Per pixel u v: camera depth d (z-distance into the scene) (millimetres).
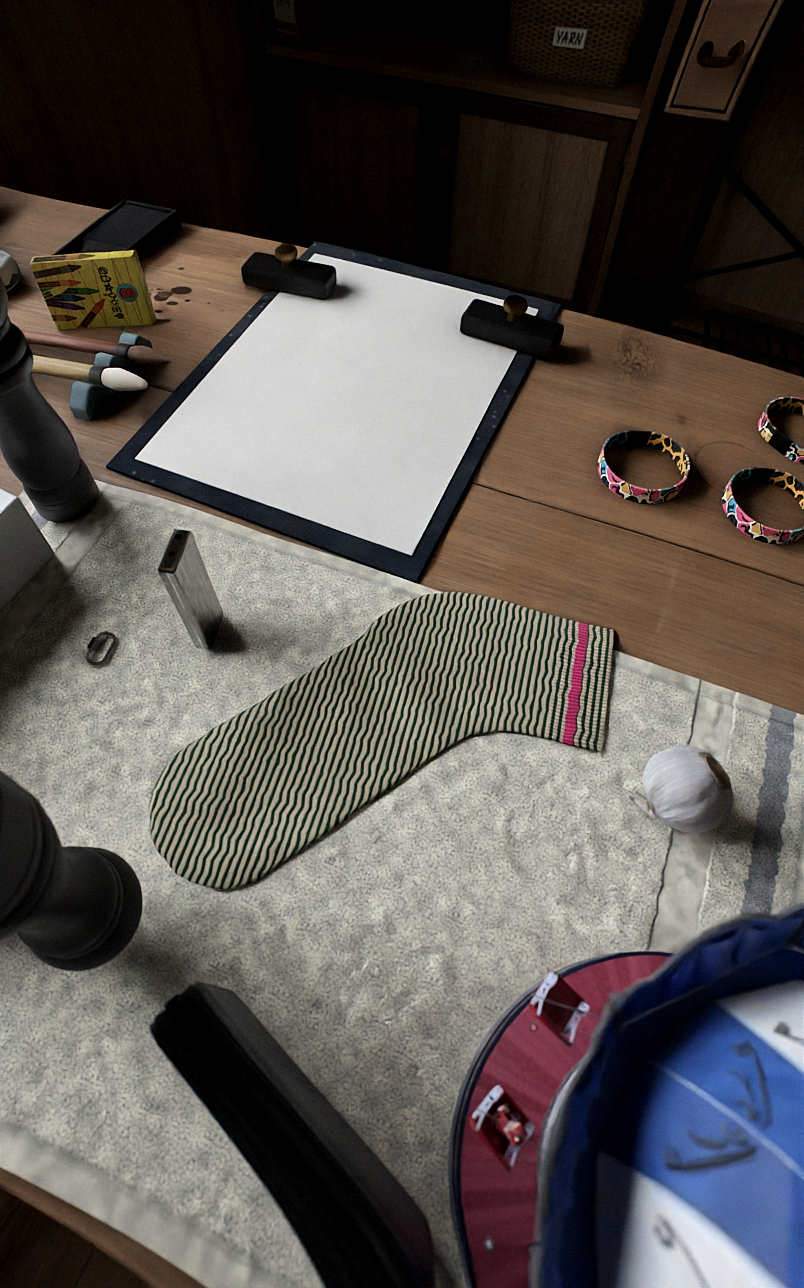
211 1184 298
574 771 402
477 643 444
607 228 1464
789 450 537
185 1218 292
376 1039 331
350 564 480
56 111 1072
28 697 426
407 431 550
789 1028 178
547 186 1445
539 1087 295
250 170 1611
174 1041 245
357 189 1620
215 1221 292
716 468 536
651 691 429
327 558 483
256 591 468
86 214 741
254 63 1480
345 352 601
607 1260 167
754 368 602
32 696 426
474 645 444
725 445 549
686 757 361
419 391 574
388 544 490
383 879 370
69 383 586
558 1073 298
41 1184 299
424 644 444
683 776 353
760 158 1483
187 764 401
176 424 553
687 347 615
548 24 1255
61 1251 833
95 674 434
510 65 1329
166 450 538
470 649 442
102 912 298
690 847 379
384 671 433
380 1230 216
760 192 1530
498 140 1404
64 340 587
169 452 537
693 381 590
